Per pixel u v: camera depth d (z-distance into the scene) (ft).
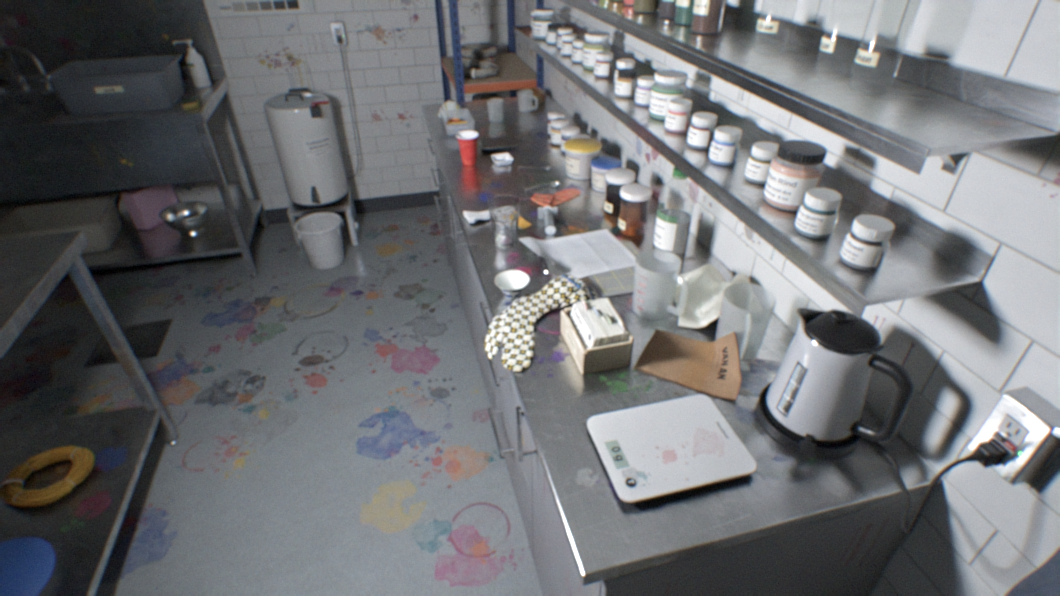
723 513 2.976
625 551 2.805
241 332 8.996
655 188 6.081
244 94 10.504
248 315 9.363
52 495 5.648
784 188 3.294
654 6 4.779
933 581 3.317
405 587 5.649
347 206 10.765
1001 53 2.512
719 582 3.136
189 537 6.103
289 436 7.246
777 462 3.243
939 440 3.131
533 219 5.714
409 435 7.251
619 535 2.875
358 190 12.077
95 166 8.565
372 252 11.017
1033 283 2.531
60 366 8.357
